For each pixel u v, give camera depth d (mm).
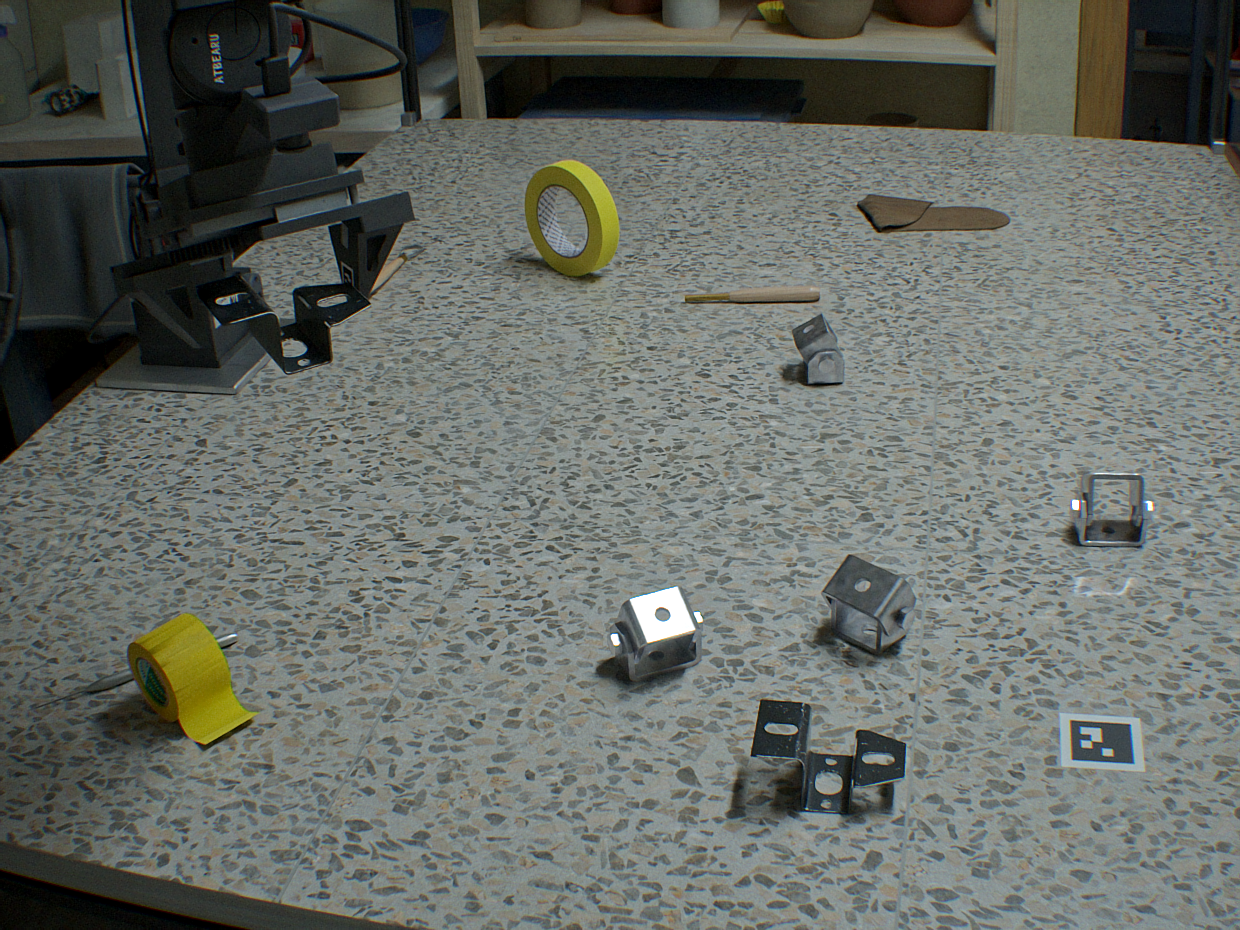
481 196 1767
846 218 1635
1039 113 2595
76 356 3307
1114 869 720
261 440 1211
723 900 725
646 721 860
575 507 1088
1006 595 955
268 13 601
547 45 2295
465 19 2302
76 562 1047
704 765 821
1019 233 1574
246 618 974
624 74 2750
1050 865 728
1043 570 979
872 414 1200
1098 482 1081
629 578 999
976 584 969
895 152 1861
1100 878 715
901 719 847
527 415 1228
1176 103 5246
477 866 755
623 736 848
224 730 857
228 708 880
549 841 770
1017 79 2574
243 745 851
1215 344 1296
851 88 2660
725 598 972
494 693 891
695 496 1094
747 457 1144
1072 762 800
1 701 893
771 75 2685
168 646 853
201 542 1066
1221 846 725
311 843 773
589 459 1154
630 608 881
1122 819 754
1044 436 1151
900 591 886
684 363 1305
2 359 1886
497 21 2502
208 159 703
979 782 792
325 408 1260
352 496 1119
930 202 1670
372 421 1232
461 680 904
